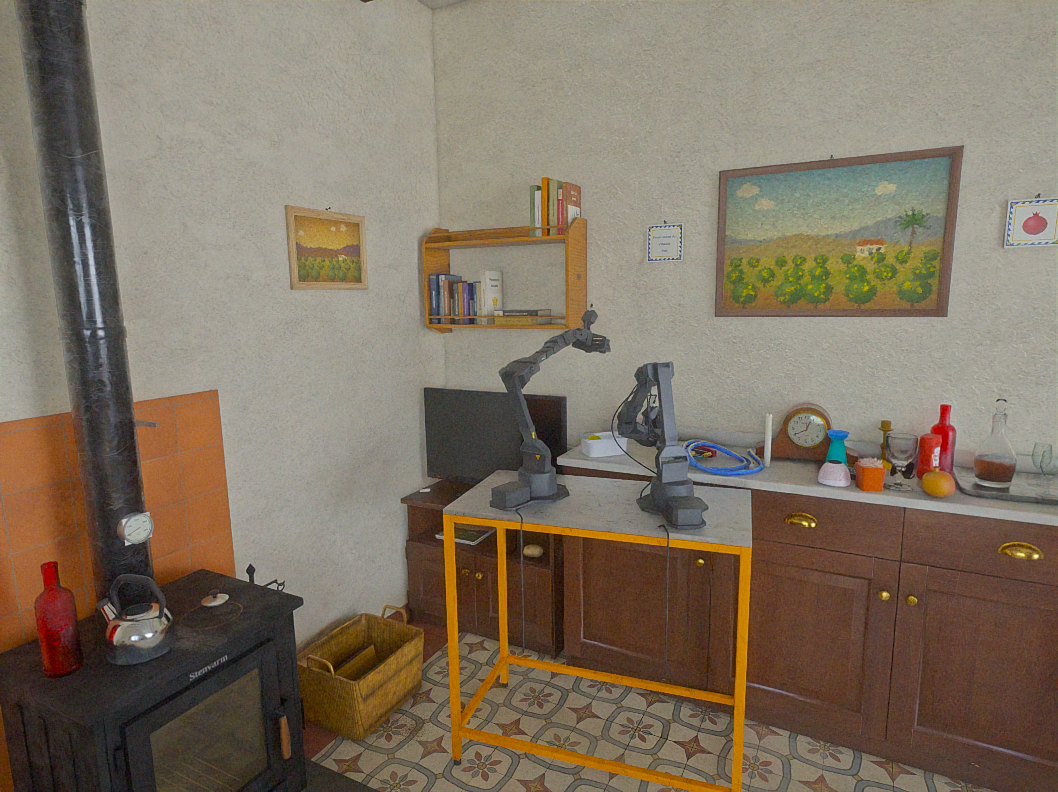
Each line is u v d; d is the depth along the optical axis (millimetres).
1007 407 2137
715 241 2495
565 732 2245
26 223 1575
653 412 2241
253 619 1625
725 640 2247
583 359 2836
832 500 2010
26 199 1572
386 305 2778
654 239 2595
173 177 1897
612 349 2765
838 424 2388
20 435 1582
